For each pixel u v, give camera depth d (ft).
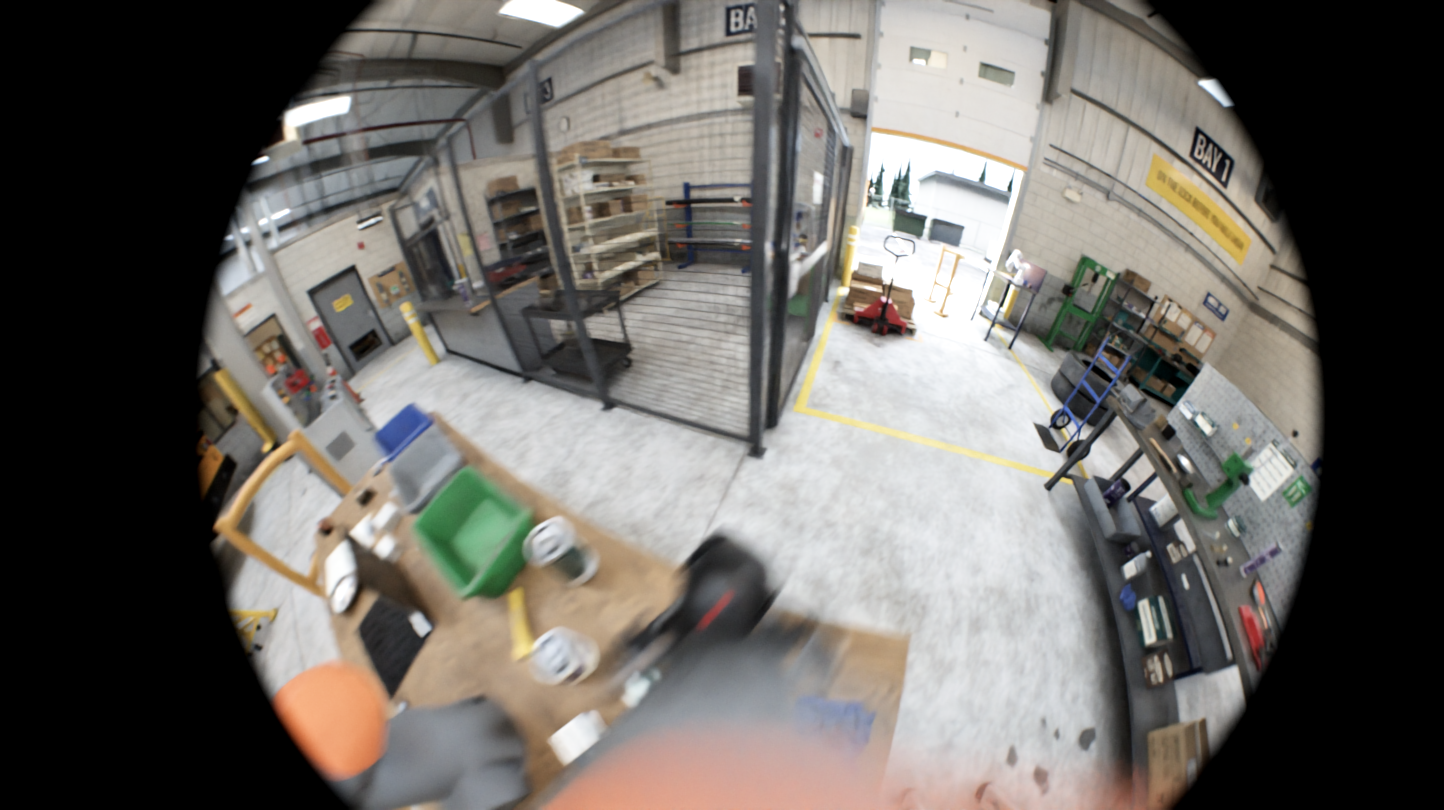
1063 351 12.622
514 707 1.051
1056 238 9.954
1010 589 3.879
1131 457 3.941
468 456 2.622
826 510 5.389
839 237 14.148
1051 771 1.360
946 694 2.808
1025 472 5.942
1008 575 4.088
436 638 1.184
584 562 1.753
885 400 7.950
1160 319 8.198
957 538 4.804
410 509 1.577
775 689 0.194
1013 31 4.040
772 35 1.701
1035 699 2.342
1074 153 6.708
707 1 7.022
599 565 1.966
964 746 2.152
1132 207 6.340
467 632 1.320
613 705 1.239
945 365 9.686
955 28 5.231
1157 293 7.756
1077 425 5.834
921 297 15.816
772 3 1.409
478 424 6.717
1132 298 9.005
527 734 0.945
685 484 5.749
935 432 7.025
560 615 1.623
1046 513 4.984
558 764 0.861
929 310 14.127
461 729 0.630
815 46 8.254
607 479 5.716
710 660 0.297
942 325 12.663
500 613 1.514
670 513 5.241
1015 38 4.257
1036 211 9.702
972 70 6.449
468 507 2.046
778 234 4.045
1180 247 5.385
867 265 12.331
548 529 1.616
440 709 0.642
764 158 2.772
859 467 6.172
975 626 3.520
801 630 0.597
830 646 0.451
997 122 7.698
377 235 8.441
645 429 6.859
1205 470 1.890
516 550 1.681
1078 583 3.608
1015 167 8.739
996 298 13.722
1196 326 6.624
